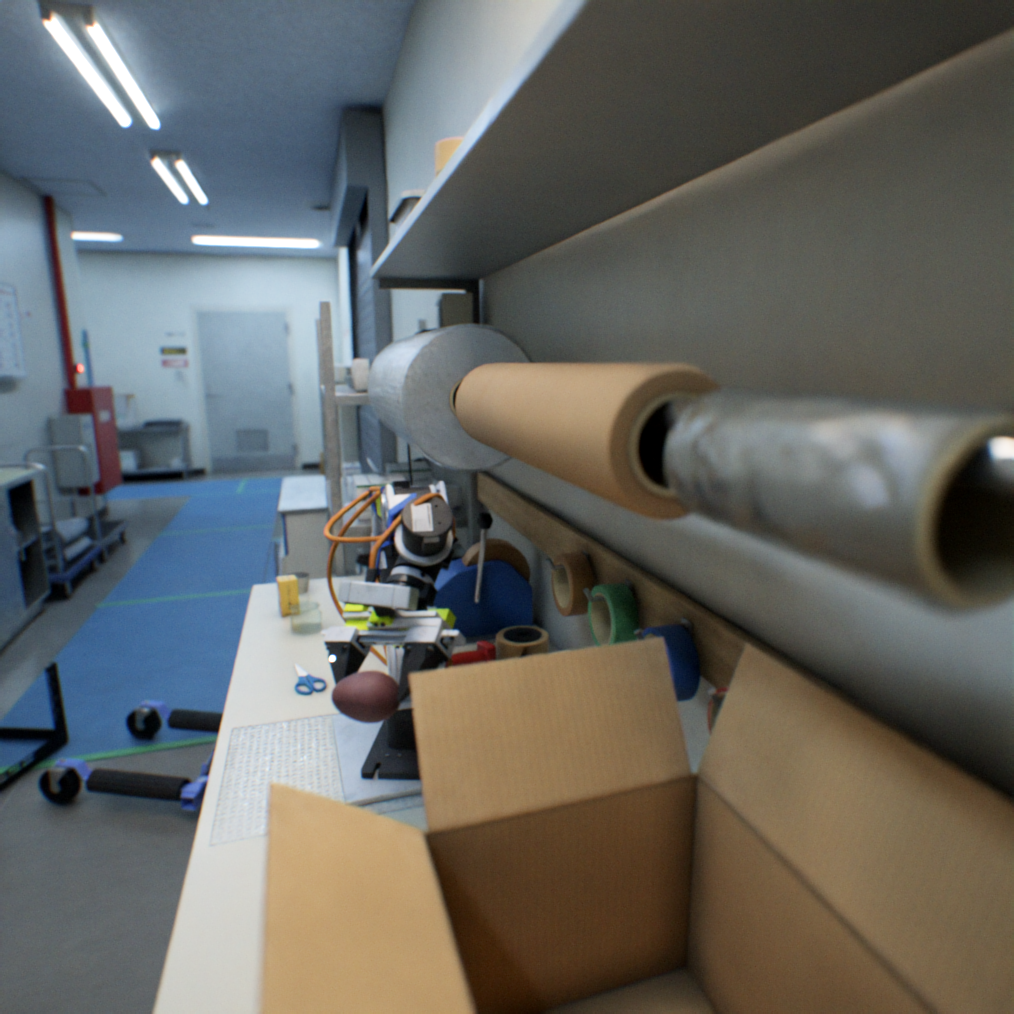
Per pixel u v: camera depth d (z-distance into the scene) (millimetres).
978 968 382
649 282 976
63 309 5605
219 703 2868
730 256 787
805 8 423
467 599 1477
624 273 1049
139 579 4528
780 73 520
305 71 3186
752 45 473
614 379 541
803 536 346
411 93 2761
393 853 501
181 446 8302
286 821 471
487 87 1700
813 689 538
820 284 653
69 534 4303
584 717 623
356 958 388
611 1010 629
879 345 590
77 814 2165
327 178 5061
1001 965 373
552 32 468
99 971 1604
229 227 6839
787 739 548
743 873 571
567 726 616
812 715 532
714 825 609
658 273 949
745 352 773
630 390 507
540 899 604
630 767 619
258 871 811
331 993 356
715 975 624
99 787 2145
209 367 8644
